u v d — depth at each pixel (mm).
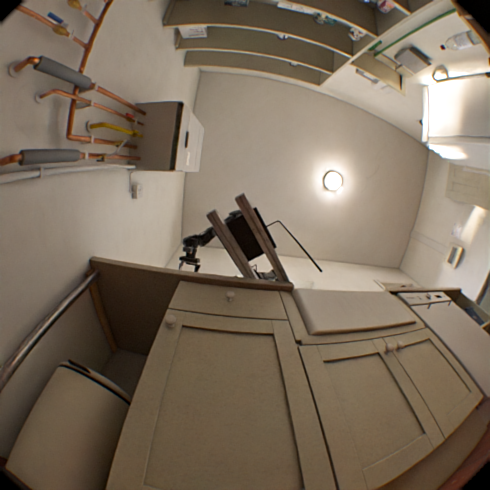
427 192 2171
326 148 2117
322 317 596
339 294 741
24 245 333
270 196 2355
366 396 324
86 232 659
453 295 891
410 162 2116
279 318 601
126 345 899
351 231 2550
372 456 170
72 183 519
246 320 576
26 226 335
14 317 275
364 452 186
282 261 2483
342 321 580
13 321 268
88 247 684
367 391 338
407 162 2120
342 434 236
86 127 498
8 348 224
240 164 2200
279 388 367
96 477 127
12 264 286
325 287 1975
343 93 1651
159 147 880
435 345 440
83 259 653
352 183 2286
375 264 2781
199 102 1881
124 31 390
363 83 1269
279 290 761
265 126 2023
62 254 519
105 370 751
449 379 282
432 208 2083
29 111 222
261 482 160
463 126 545
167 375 356
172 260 2087
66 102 347
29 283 354
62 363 332
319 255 2681
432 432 153
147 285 741
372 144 2060
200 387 349
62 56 218
